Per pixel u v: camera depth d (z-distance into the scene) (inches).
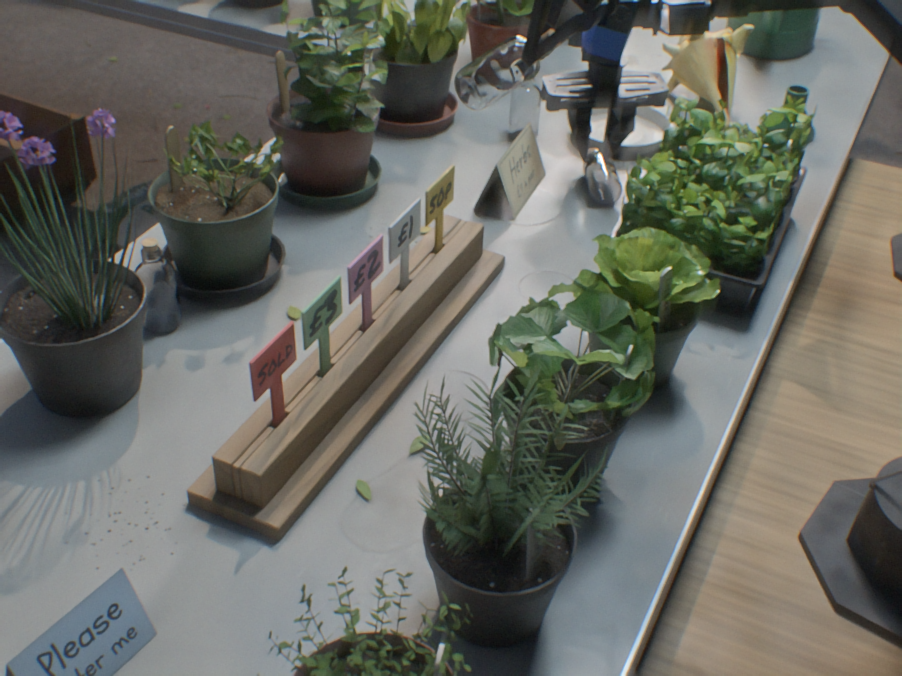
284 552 34.13
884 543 36.91
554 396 31.94
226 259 43.24
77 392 37.61
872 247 55.89
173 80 123.13
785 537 39.98
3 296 38.00
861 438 44.37
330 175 49.47
